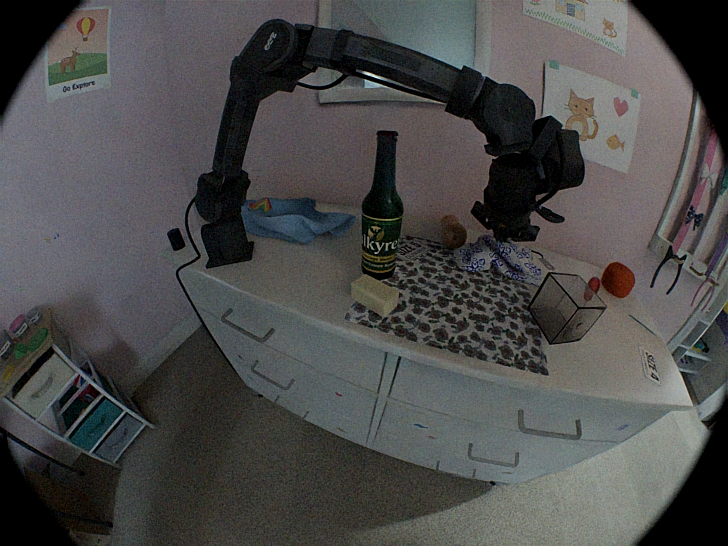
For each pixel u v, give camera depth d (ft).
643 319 0.857
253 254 1.454
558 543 0.965
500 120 0.555
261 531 1.566
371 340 0.918
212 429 2.580
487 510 1.702
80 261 1.803
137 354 2.879
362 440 2.221
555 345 0.822
